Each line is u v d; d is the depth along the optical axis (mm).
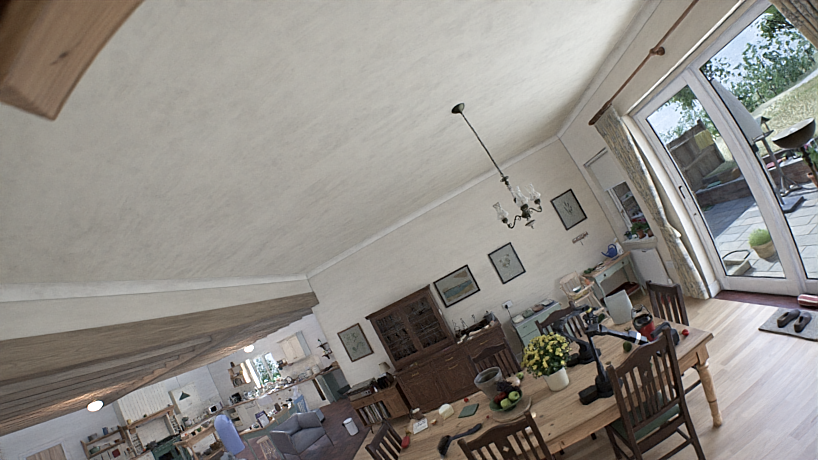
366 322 4602
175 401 6313
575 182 4150
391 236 4651
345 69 1205
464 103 2047
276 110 1222
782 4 629
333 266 4799
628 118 2612
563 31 1580
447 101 1914
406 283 4535
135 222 1261
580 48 1887
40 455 2643
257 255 2838
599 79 2601
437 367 3847
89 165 784
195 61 757
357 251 4739
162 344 1826
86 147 717
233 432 5453
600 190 3891
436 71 1530
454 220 4481
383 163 2393
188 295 2352
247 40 808
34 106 164
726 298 2024
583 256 4030
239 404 7318
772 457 672
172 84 775
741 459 799
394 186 3052
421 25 1137
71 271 1176
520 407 1723
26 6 74
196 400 6985
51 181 696
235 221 1958
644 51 1830
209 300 2592
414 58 1345
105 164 839
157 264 1796
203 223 1721
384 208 3616
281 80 1072
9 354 750
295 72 1073
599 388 1377
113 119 717
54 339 1032
